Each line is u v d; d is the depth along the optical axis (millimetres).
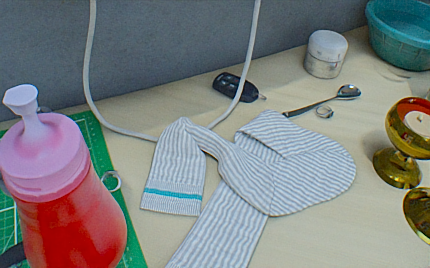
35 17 351
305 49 570
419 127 302
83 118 396
